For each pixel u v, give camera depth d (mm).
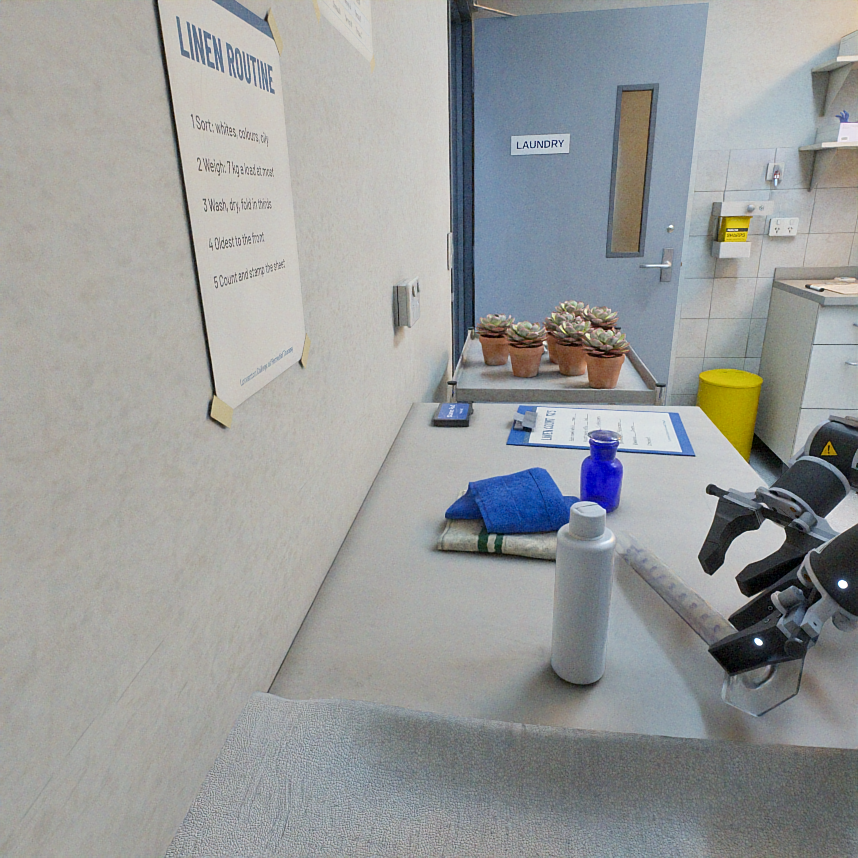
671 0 2771
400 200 1195
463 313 3193
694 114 2729
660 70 2690
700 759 439
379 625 665
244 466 521
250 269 519
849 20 2710
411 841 419
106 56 337
